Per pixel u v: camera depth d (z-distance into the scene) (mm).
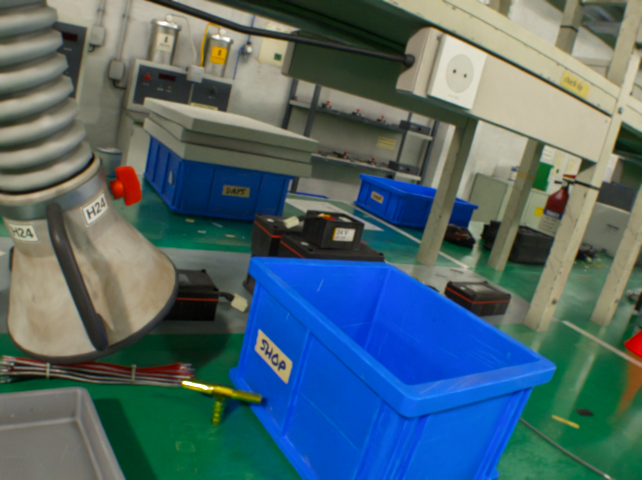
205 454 424
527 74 701
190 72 3005
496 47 657
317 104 3515
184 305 652
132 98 3089
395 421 342
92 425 371
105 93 3186
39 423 386
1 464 333
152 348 570
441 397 336
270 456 444
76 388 400
